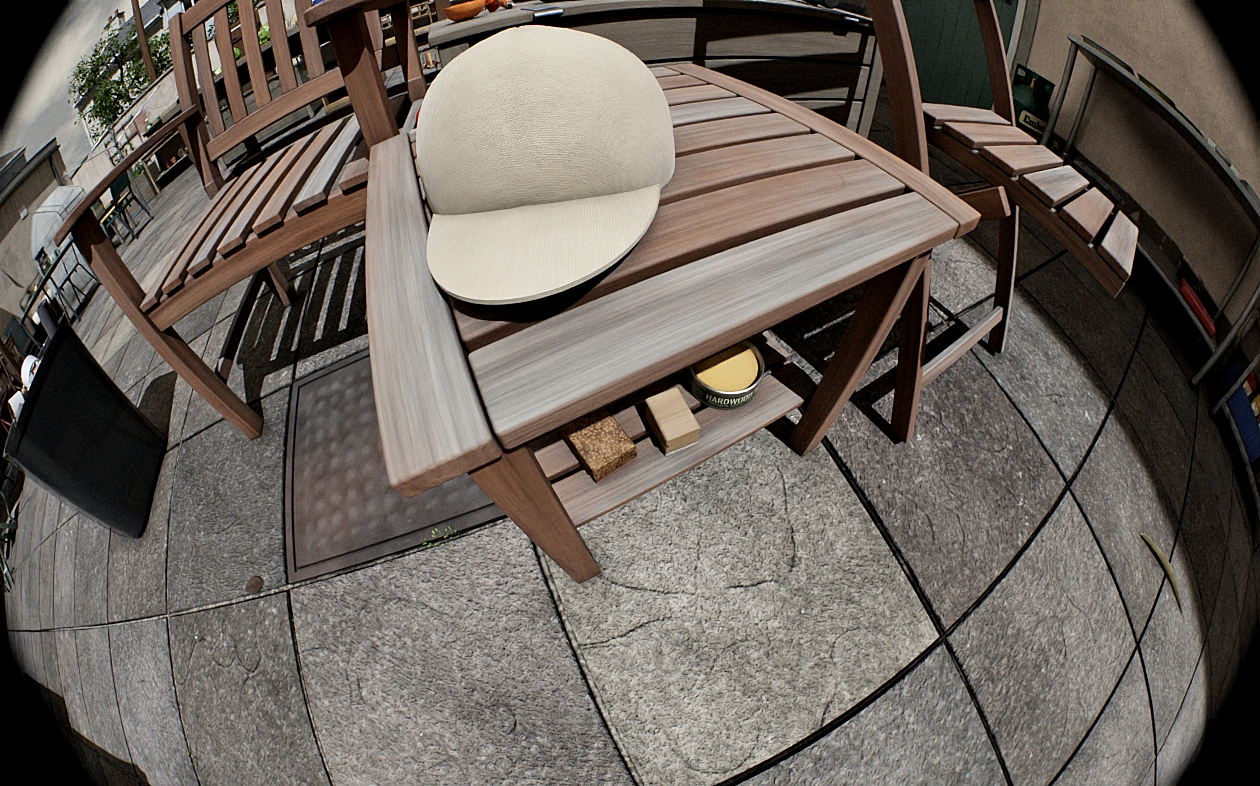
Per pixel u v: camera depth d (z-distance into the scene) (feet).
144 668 0.973
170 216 6.689
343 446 2.164
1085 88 2.715
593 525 1.886
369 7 1.106
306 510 1.905
